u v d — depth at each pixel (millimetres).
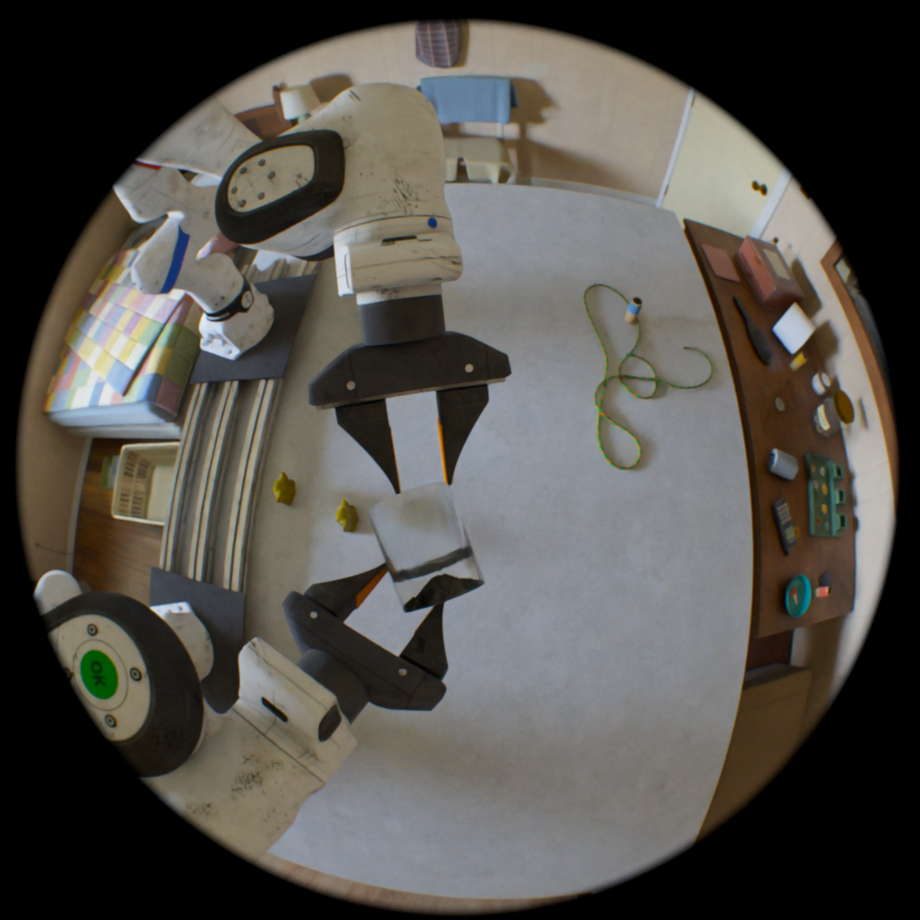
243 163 185
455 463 330
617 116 1496
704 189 1426
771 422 792
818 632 769
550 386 792
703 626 632
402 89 182
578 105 1490
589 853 493
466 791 575
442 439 319
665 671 616
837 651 640
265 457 786
